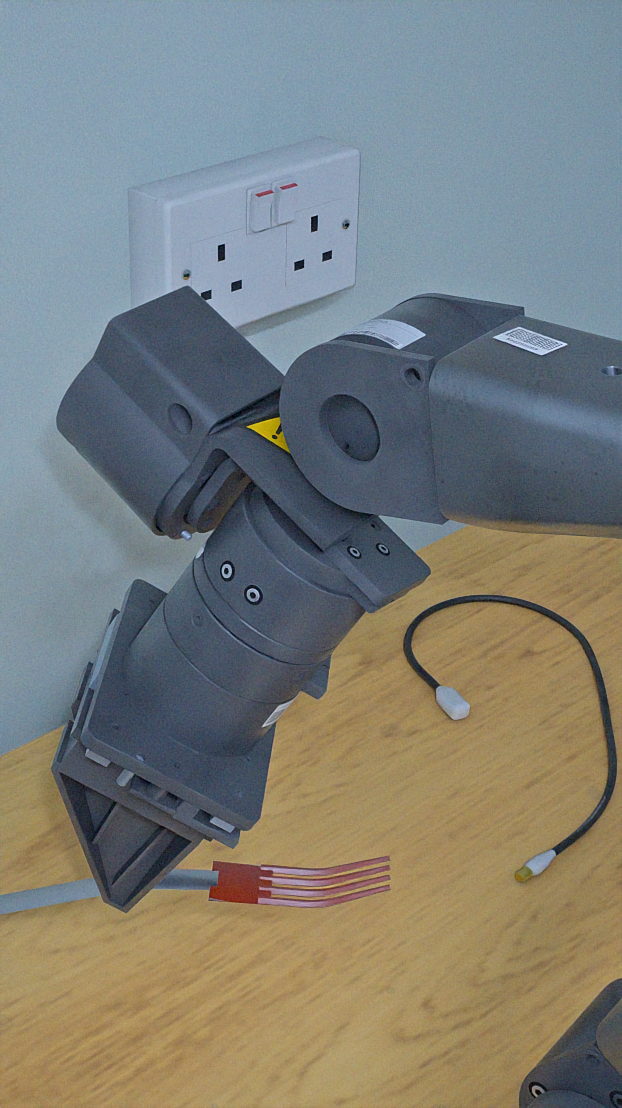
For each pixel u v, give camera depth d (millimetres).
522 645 1085
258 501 600
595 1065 595
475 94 1076
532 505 505
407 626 1101
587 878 899
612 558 1180
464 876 899
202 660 615
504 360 513
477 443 508
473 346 523
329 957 846
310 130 988
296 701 1029
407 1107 766
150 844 685
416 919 870
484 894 887
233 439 585
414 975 836
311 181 956
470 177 1105
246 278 951
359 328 545
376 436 551
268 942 854
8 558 957
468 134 1087
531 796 957
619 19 1148
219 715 626
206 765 634
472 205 1118
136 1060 786
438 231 1104
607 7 1134
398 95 1027
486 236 1141
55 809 937
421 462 529
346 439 560
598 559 1178
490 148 1107
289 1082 777
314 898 882
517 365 509
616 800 955
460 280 1141
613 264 1259
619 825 937
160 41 886
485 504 516
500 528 519
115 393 611
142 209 907
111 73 872
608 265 1255
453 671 1059
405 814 941
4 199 858
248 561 596
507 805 949
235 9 912
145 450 607
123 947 848
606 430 479
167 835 689
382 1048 795
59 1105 762
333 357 534
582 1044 609
